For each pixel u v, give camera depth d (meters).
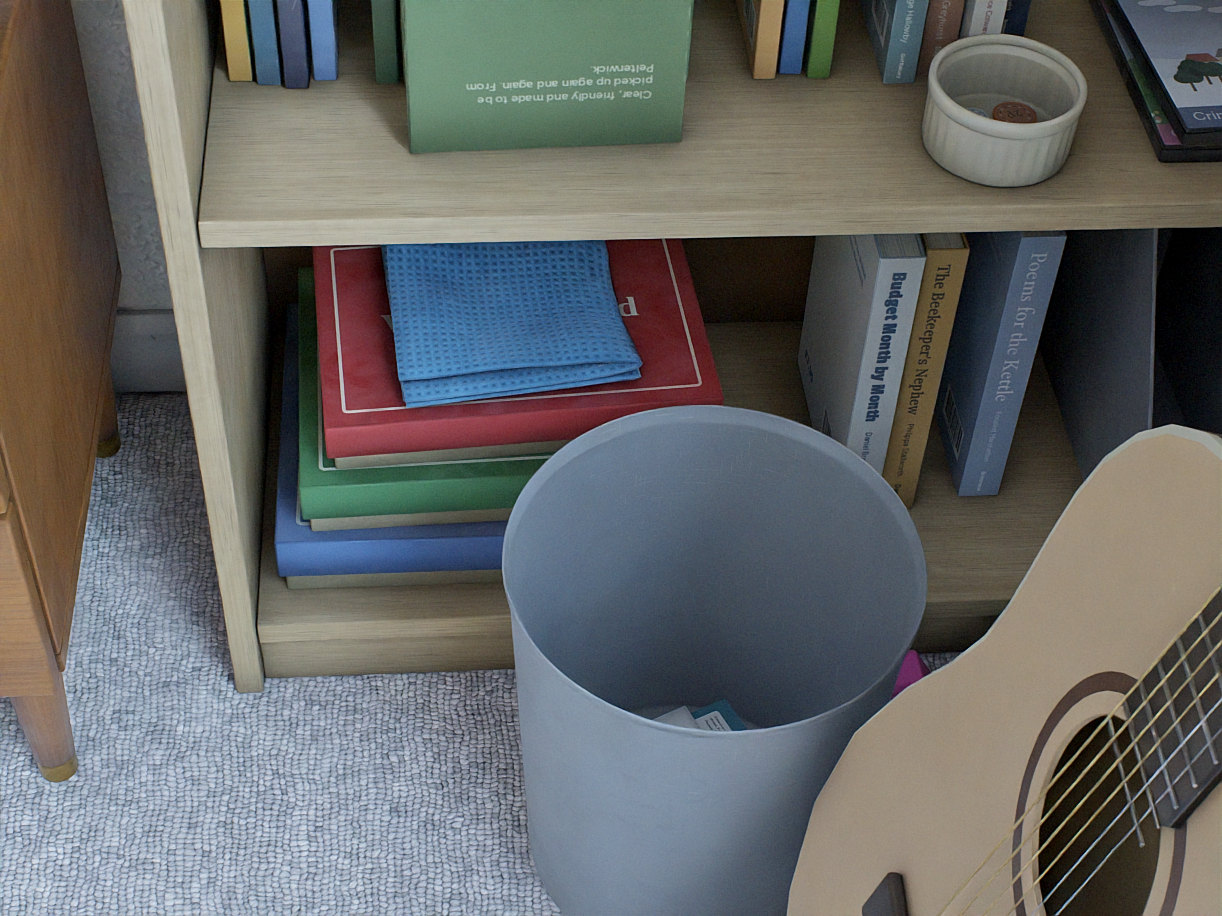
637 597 1.279
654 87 1.095
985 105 1.150
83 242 1.287
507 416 1.257
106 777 1.307
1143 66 1.163
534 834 1.232
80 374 1.263
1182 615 0.732
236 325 1.252
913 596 1.107
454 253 1.332
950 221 1.101
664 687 1.349
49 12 1.197
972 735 0.881
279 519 1.308
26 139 1.120
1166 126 1.131
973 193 1.103
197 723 1.340
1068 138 1.103
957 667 0.908
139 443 1.521
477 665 1.375
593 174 1.102
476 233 1.080
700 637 1.314
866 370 1.294
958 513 1.408
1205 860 0.689
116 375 1.546
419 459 1.281
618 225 1.084
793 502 1.206
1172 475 0.757
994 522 1.403
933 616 1.362
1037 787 0.815
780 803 1.084
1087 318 1.415
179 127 1.010
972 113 1.078
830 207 1.089
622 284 1.349
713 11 1.220
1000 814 0.841
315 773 1.315
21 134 1.107
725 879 1.138
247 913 1.240
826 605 1.236
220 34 1.182
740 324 1.539
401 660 1.364
